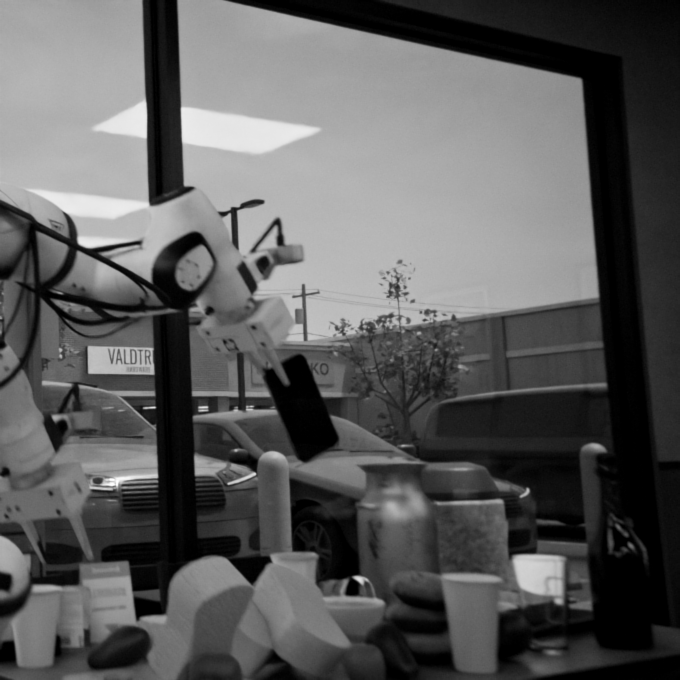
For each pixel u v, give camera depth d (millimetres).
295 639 1635
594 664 1747
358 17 3471
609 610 1878
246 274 1518
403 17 3533
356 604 2002
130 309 1435
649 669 1799
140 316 1513
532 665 1743
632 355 3926
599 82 4087
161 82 3042
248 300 1534
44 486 1435
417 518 2326
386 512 2335
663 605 3824
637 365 3924
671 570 3842
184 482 2883
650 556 3845
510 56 3859
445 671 1705
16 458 1420
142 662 1826
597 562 1899
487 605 1687
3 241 1254
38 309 1275
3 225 1249
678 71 4236
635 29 4128
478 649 1684
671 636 1988
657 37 4193
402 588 1775
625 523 1908
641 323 3952
